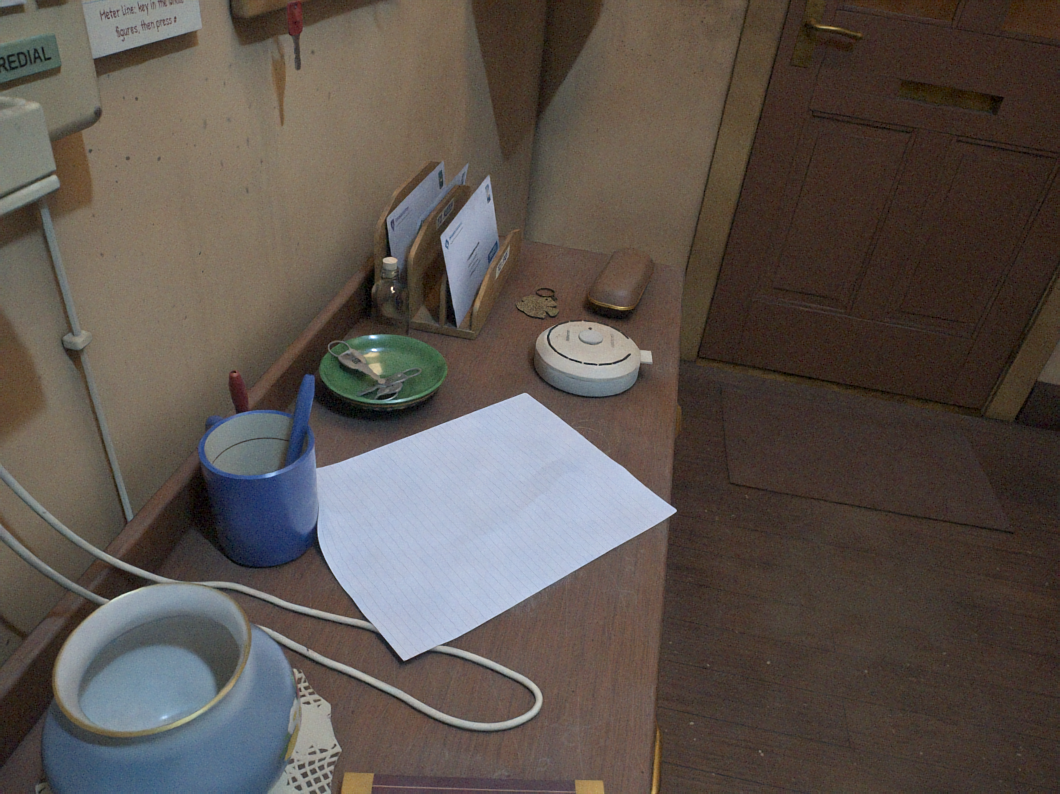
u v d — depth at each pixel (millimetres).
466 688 504
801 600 1647
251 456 589
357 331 859
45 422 475
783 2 1822
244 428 573
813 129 2003
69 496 510
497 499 655
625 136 2089
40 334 456
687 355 2416
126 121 494
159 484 617
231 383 544
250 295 708
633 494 681
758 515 1860
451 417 747
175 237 574
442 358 767
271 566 570
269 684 401
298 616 536
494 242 1008
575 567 601
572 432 745
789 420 2203
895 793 1301
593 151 2128
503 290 980
